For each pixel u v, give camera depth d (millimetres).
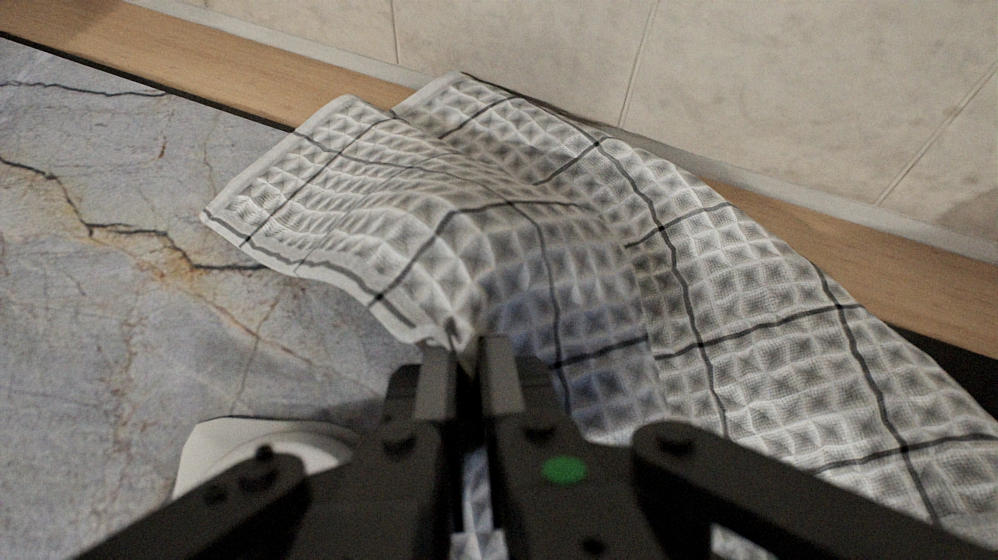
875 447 160
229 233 194
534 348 141
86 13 283
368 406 170
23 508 151
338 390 173
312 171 203
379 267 133
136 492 154
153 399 169
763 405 172
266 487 76
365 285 132
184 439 163
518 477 75
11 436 161
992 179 200
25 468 157
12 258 194
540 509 61
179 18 284
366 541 58
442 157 180
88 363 174
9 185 212
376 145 201
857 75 190
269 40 274
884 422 162
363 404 171
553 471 75
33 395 168
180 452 161
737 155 231
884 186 217
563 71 232
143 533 69
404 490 74
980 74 176
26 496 153
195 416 167
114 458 159
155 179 216
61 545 147
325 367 177
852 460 161
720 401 174
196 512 72
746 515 67
